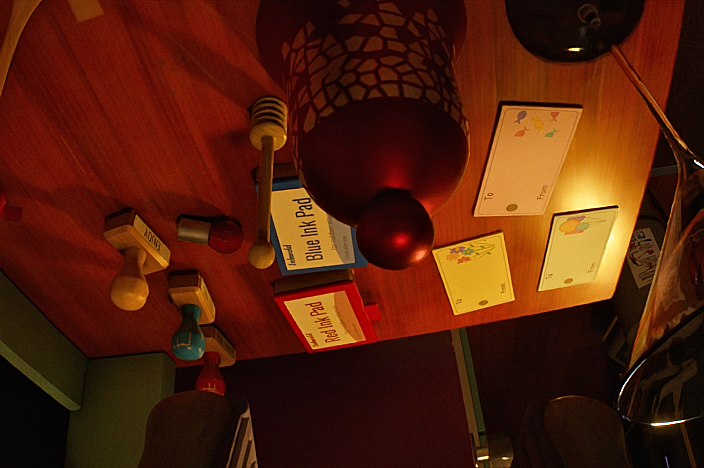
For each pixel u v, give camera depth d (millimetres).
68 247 406
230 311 487
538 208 415
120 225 370
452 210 412
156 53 292
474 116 347
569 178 396
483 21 296
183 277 432
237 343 529
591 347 2628
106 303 466
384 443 546
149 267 401
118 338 511
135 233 374
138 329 500
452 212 414
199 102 321
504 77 326
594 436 67
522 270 477
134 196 373
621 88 335
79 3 260
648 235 1321
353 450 546
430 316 519
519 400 3026
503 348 2521
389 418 561
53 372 466
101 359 533
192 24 282
